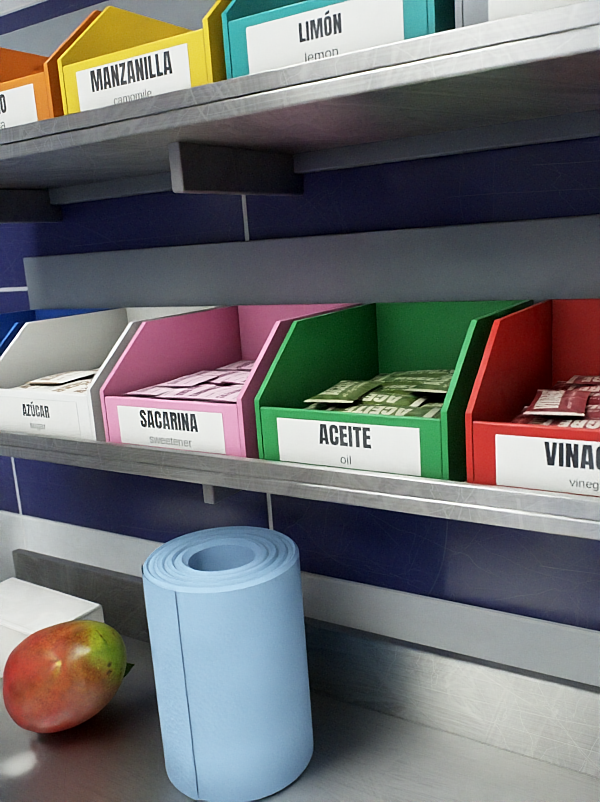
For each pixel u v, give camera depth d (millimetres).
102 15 608
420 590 769
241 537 704
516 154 628
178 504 927
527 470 449
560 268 611
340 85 448
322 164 704
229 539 698
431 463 482
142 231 863
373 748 698
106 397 629
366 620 813
